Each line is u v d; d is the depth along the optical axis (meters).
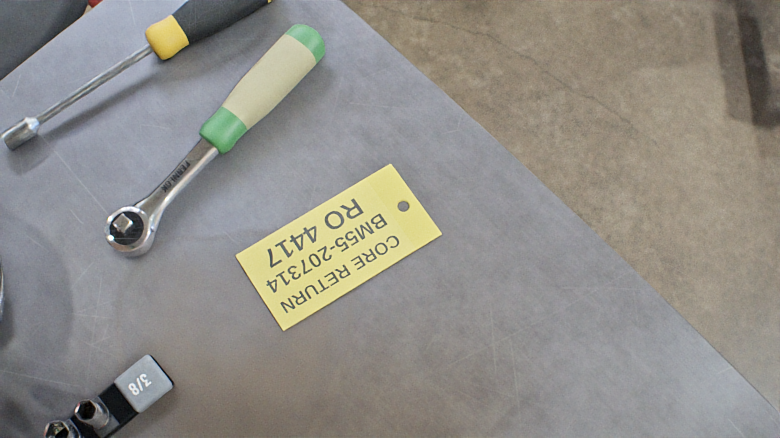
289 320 0.599
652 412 0.577
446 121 0.649
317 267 0.611
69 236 0.620
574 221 0.623
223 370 0.589
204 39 0.673
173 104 0.655
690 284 1.488
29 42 0.938
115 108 0.654
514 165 0.637
